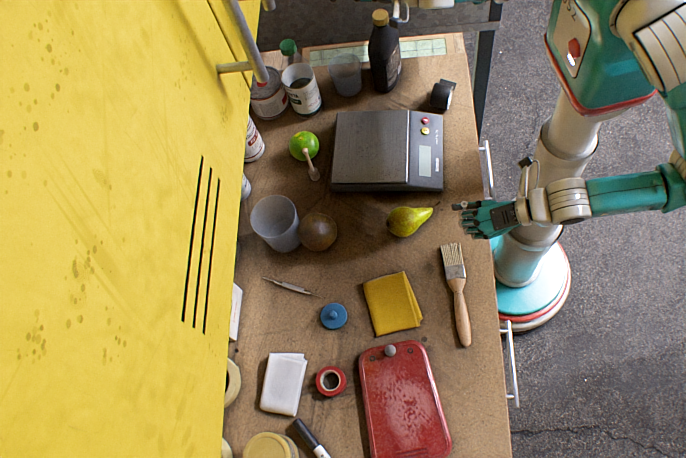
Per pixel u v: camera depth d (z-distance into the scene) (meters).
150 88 0.351
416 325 0.954
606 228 1.900
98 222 0.284
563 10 0.763
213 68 0.471
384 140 1.077
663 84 0.594
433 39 1.976
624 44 0.685
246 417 0.937
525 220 0.779
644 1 0.588
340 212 1.073
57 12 0.252
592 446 1.621
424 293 0.982
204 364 0.415
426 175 1.050
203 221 0.433
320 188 1.102
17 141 0.223
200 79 0.440
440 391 0.909
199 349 0.408
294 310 1.005
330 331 0.979
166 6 0.379
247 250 1.069
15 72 0.222
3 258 0.211
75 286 0.260
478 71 1.436
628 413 1.643
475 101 1.560
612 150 2.020
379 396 0.905
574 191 0.738
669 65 0.571
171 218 0.375
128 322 0.308
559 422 1.666
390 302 0.978
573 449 1.627
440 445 0.859
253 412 0.939
